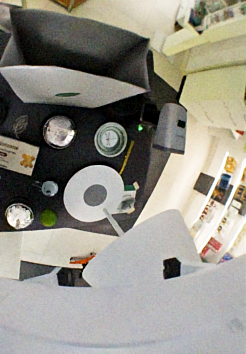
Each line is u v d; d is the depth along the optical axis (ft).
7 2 2.647
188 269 0.239
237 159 4.917
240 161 4.751
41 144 1.287
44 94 0.771
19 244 2.136
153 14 3.732
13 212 1.206
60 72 0.497
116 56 0.751
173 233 0.541
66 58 0.872
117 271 0.516
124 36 0.509
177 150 0.944
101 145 1.386
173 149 0.933
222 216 4.507
